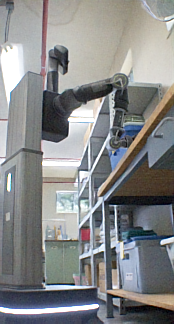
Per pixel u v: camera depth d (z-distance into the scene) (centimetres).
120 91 160.4
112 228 321.9
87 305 131.9
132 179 196.6
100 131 378.8
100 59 495.4
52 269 619.5
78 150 863.6
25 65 502.5
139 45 357.7
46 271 616.9
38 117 154.3
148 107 320.0
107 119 349.7
